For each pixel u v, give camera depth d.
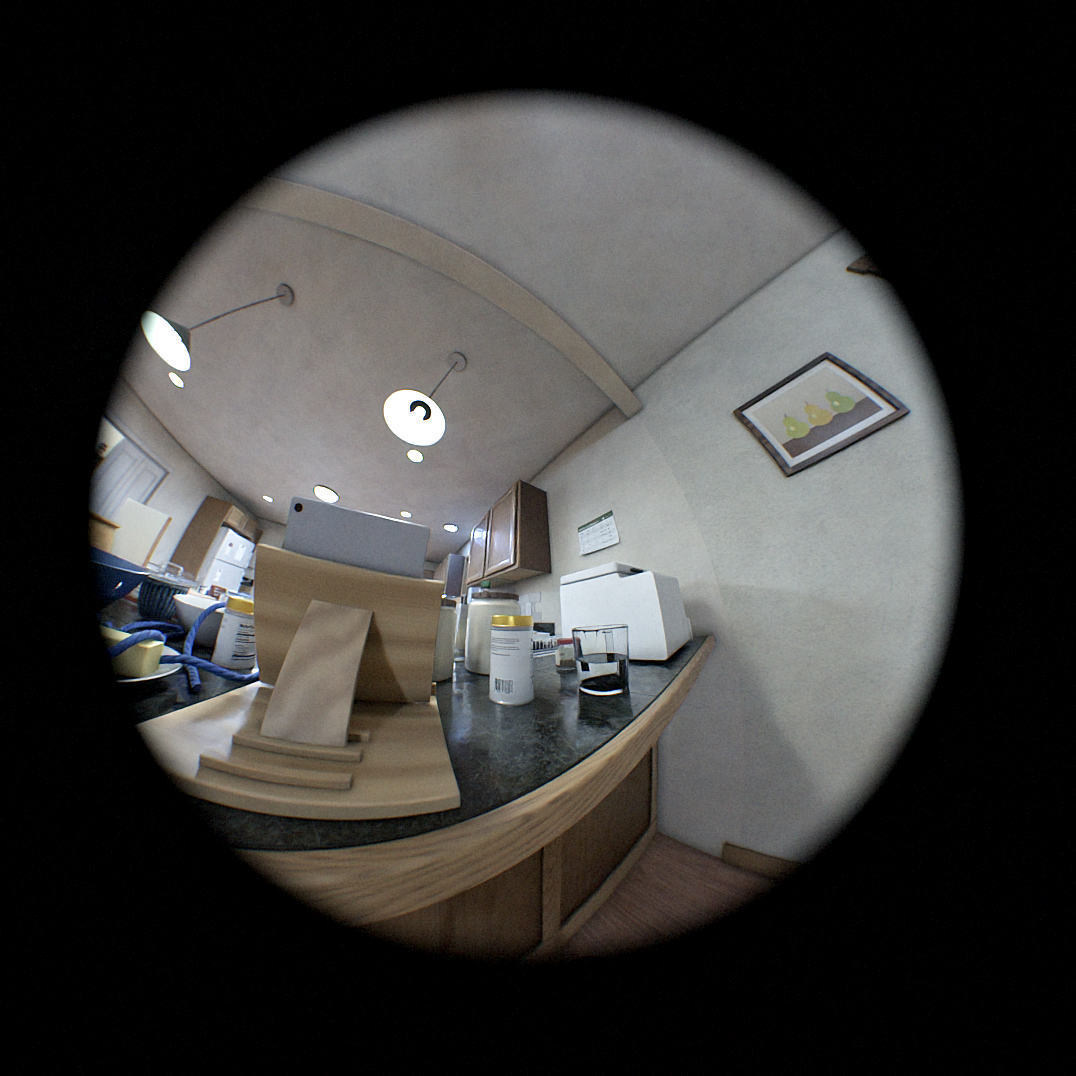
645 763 0.406
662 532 0.783
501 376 1.064
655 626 0.387
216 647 0.086
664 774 0.389
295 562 0.128
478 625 0.425
